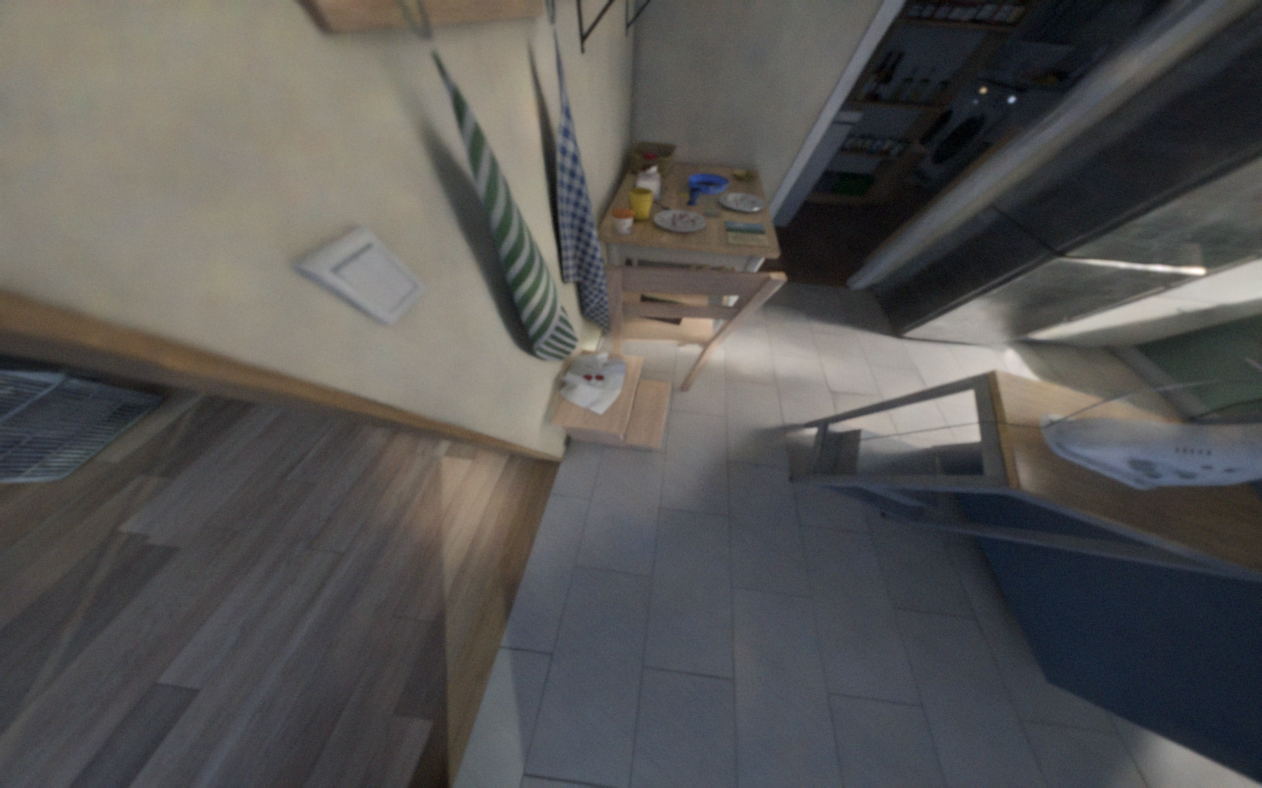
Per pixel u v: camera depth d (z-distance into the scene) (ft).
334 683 2.457
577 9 1.664
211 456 3.551
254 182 0.530
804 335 5.326
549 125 1.608
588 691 2.495
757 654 2.682
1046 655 2.467
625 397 2.690
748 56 3.111
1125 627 2.130
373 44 0.677
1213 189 2.529
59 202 0.365
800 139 3.777
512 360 1.731
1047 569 2.556
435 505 3.326
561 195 1.786
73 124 0.365
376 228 0.769
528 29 1.248
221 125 0.480
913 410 4.417
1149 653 2.020
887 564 3.165
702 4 2.811
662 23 2.958
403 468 3.562
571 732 2.353
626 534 3.233
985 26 5.407
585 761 2.268
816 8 2.754
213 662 2.502
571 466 3.670
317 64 0.585
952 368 4.982
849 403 4.444
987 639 2.818
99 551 2.934
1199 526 1.464
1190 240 2.976
